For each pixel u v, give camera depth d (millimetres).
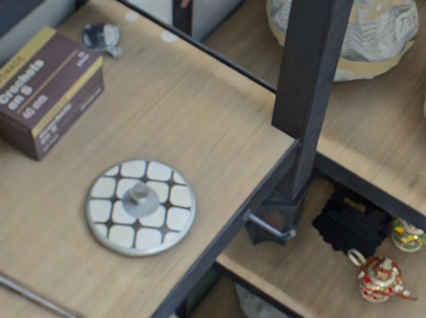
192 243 541
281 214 1211
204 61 630
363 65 840
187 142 585
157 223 531
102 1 649
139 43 630
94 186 541
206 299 1539
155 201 538
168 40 636
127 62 617
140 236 524
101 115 586
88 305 503
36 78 547
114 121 585
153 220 531
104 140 575
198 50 635
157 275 524
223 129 597
